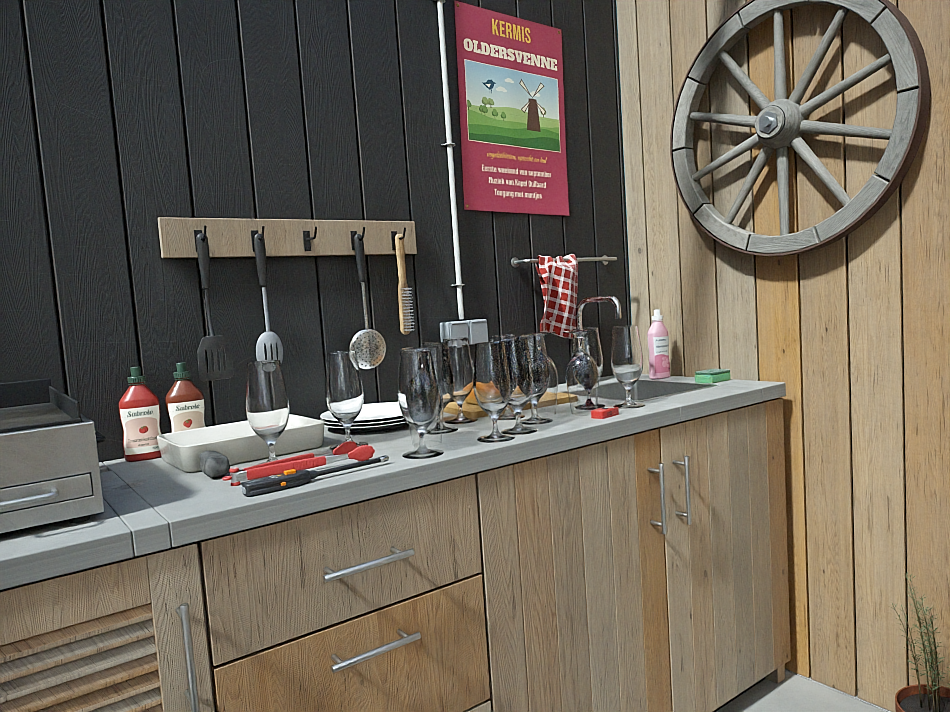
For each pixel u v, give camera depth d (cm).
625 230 246.2
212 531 105.4
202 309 163.0
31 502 99.0
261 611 111.0
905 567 184.3
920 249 172.9
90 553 95.7
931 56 166.8
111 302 150.3
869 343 185.1
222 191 163.6
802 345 199.8
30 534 99.9
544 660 147.8
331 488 116.8
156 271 155.5
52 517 100.7
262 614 111.1
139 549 99.4
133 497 117.2
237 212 165.8
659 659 170.5
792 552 208.9
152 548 100.4
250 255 165.9
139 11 152.1
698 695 180.3
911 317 176.2
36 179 141.7
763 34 199.6
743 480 189.7
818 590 203.6
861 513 191.3
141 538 99.5
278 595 112.6
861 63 179.5
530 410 179.9
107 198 149.3
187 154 159.8
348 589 120.0
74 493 102.2
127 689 100.2
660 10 226.5
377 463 130.6
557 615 149.7
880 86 176.5
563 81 226.8
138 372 148.2
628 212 245.7
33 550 92.5
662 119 230.2
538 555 145.9
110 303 150.2
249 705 110.3
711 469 181.0
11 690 91.9
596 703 157.6
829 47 181.7
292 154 173.4
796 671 211.9
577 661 153.7
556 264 214.6
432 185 198.0
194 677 101.0
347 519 119.5
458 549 133.6
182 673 104.1
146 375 154.9
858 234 184.5
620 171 244.4
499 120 211.1
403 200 192.5
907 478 180.8
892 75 174.1
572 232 231.0
